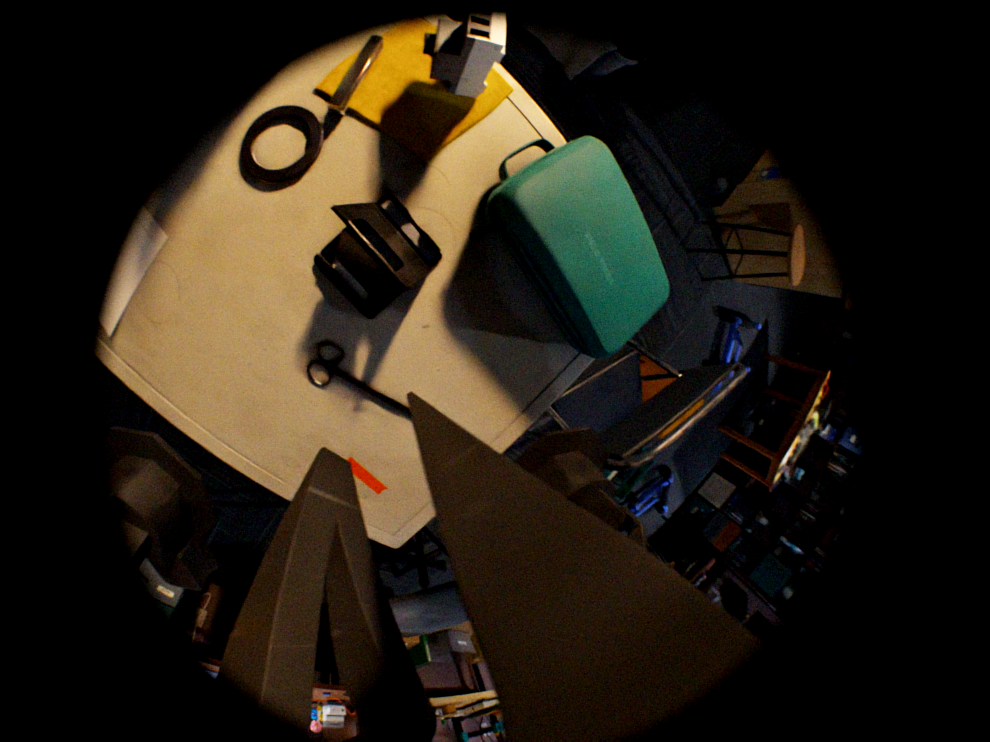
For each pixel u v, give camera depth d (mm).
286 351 236
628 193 206
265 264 198
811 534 1442
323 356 251
